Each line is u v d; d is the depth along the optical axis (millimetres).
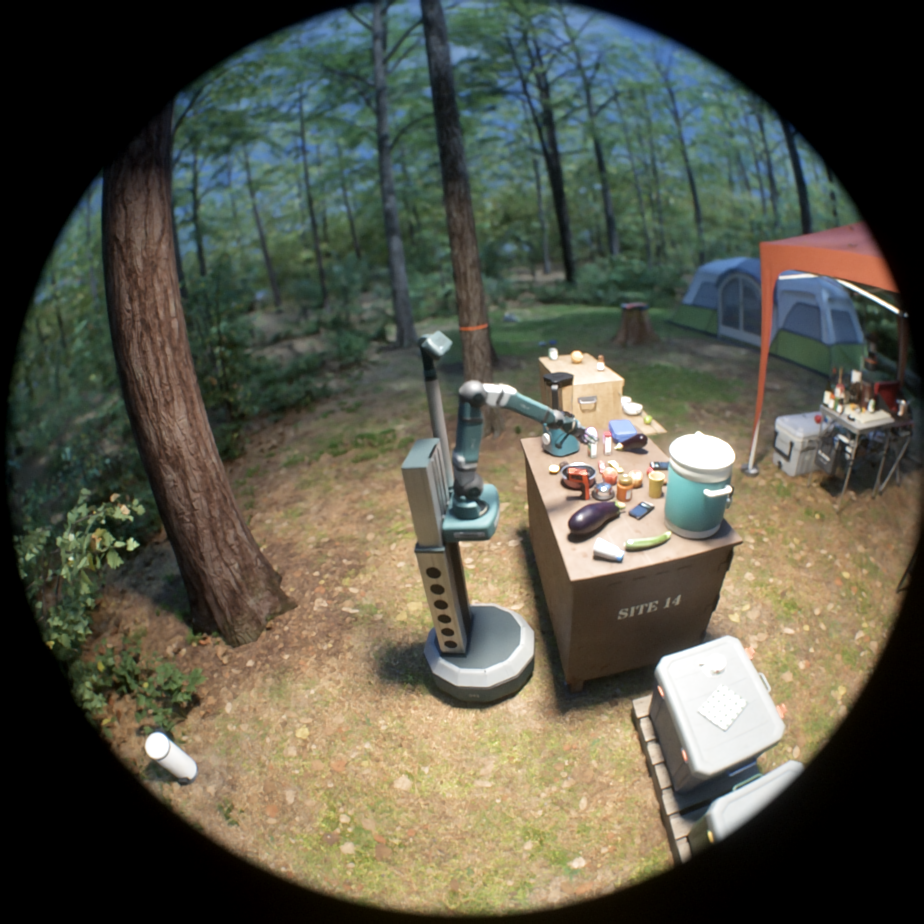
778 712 962
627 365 6921
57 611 1113
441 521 1572
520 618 2040
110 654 1750
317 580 2822
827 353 5418
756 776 794
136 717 1374
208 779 1274
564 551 1526
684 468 1367
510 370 7347
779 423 3122
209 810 1095
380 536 3261
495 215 39491
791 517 2566
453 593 1667
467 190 3846
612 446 2259
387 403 6483
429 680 1975
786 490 2897
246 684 1933
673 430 4316
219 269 4413
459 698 1779
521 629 1932
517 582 2604
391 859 1020
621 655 1624
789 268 2119
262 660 2115
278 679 1986
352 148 16427
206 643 2218
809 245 1889
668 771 1159
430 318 16433
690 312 9799
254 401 7053
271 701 1833
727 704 1079
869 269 1304
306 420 6328
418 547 1577
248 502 4039
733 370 6183
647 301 14383
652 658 1661
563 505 1808
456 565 1759
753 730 937
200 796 1158
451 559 1666
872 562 1806
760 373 2841
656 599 1478
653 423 2831
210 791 1207
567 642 1615
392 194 9448
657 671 1340
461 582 1841
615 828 1046
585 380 2588
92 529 3049
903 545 1760
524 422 5039
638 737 1450
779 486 2975
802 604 1810
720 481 1318
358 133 14516
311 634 2327
